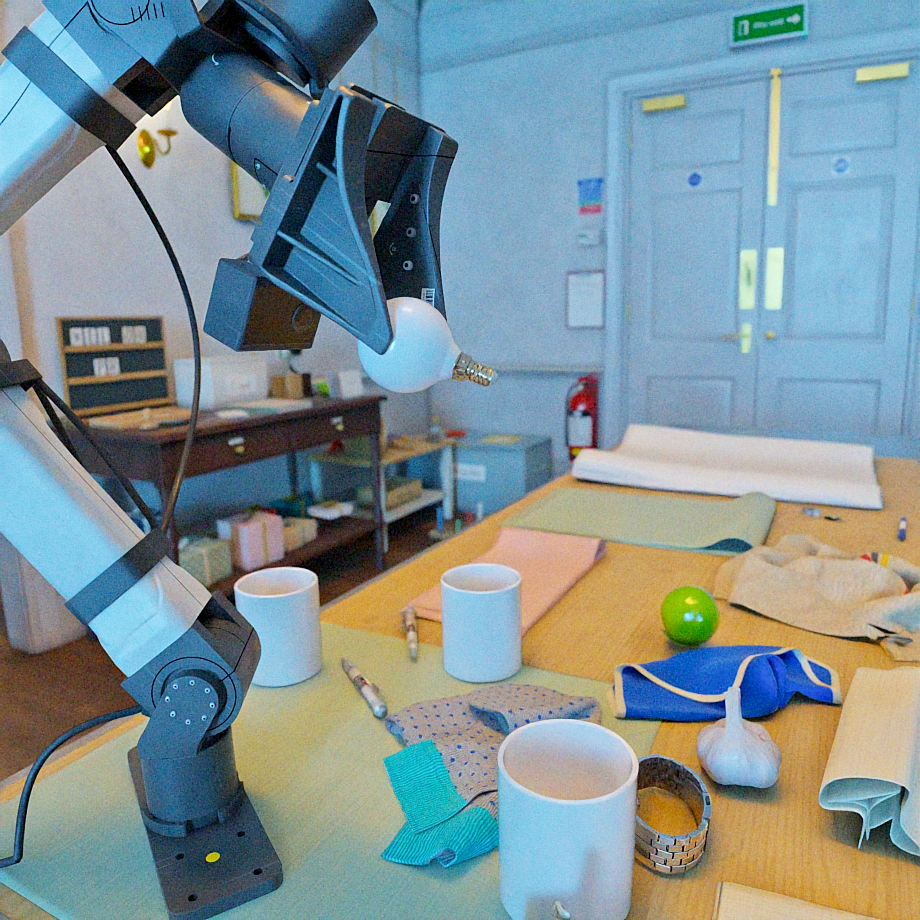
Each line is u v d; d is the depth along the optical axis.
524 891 0.383
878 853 0.435
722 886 0.412
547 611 0.837
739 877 0.422
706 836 0.441
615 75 3.665
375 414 3.068
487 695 0.620
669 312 3.789
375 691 0.650
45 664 2.309
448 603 0.671
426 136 0.387
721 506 1.259
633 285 3.853
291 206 0.340
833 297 3.389
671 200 3.684
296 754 0.562
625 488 1.444
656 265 3.780
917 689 0.547
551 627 0.793
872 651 0.709
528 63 3.909
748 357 3.628
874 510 1.231
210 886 0.411
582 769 0.440
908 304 3.235
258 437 2.459
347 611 0.851
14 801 0.502
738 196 3.524
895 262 3.230
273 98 0.371
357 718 0.614
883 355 3.324
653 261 3.788
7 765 1.752
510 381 4.315
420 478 4.234
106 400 2.455
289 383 2.986
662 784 0.504
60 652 2.398
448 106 4.192
